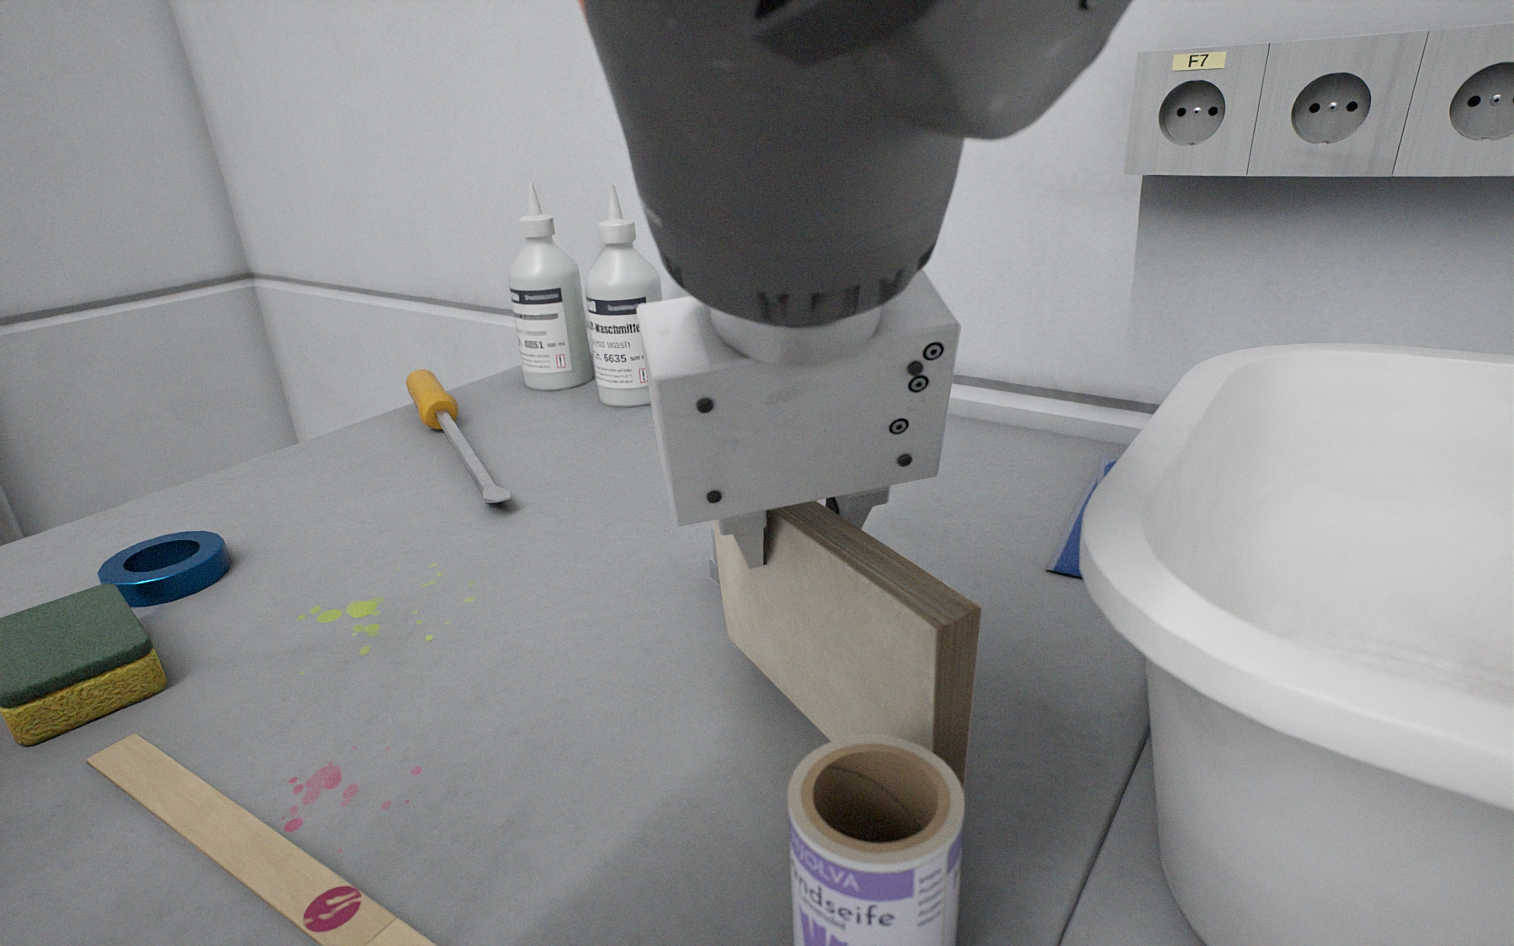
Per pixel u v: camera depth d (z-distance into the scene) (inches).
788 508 15.84
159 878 14.30
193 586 22.51
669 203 10.04
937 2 6.00
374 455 30.74
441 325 47.65
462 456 28.99
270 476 29.49
